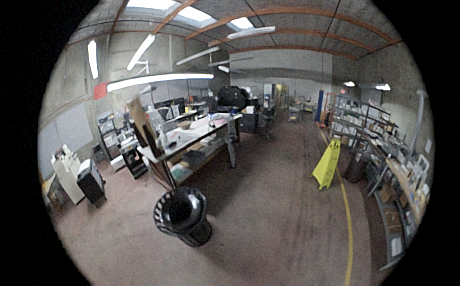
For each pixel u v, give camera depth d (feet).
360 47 8.271
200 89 25.664
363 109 15.747
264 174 7.605
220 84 31.632
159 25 8.941
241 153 10.115
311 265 2.363
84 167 3.384
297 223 4.287
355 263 1.385
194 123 8.180
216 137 9.147
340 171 6.910
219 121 8.215
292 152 9.895
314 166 7.880
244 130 14.205
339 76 19.314
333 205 4.621
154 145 3.895
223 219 4.860
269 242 3.715
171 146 4.845
